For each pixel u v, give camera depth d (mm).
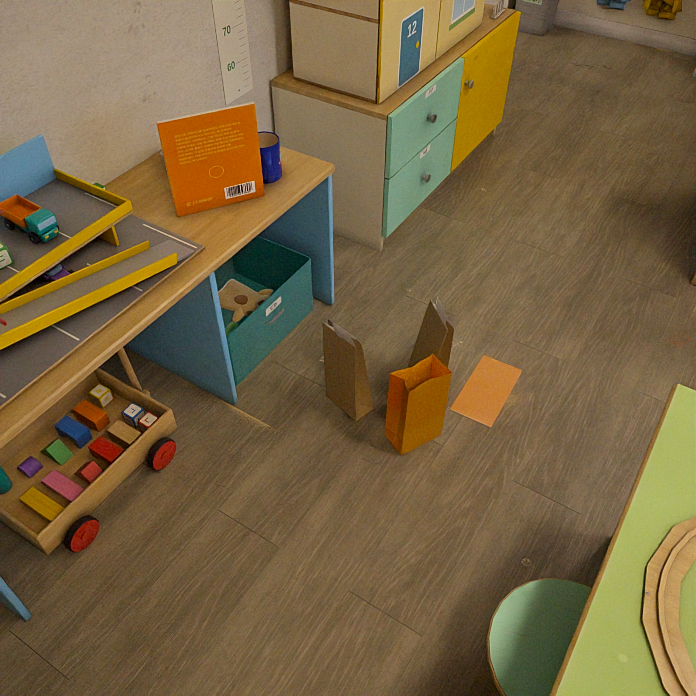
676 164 2717
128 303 1392
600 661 913
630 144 2824
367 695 1347
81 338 1322
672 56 3424
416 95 2053
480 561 1544
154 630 1434
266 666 1385
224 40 1890
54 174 1480
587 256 2310
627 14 3481
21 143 1483
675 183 2622
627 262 2288
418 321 2087
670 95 3130
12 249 1313
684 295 2173
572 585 1215
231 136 1531
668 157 2754
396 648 1410
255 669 1380
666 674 895
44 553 1554
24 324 1177
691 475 1117
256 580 1511
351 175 2181
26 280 1247
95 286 1337
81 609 1465
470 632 1433
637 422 1819
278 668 1382
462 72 2268
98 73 1581
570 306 2136
